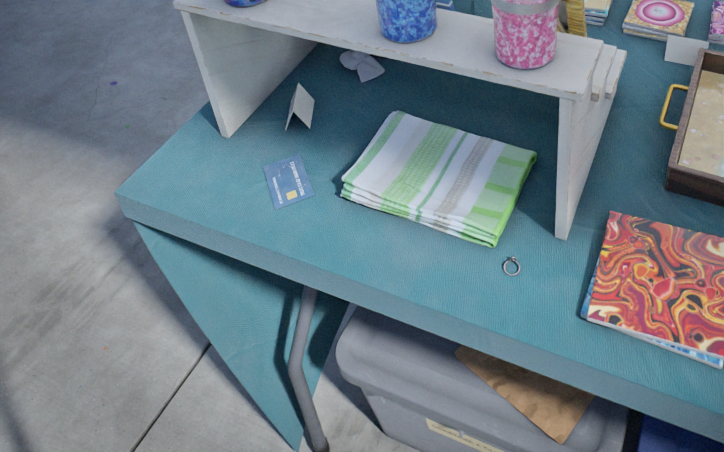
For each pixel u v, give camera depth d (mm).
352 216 905
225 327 1177
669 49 1135
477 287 809
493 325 768
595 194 914
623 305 763
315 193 940
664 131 1004
